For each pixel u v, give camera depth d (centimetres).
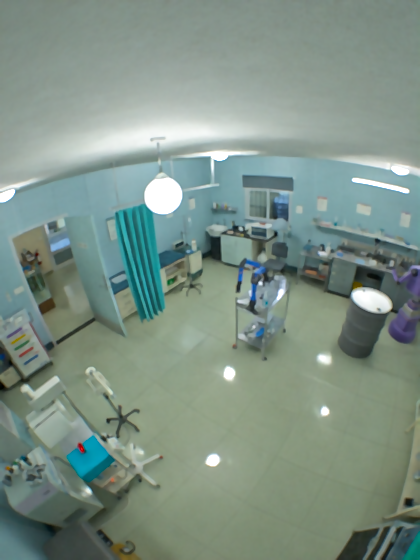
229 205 560.9
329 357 305.6
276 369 297.7
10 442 134.5
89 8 6.9
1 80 11.2
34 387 257.3
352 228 412.3
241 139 154.6
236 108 63.2
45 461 107.2
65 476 119.8
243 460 192.1
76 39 11.7
